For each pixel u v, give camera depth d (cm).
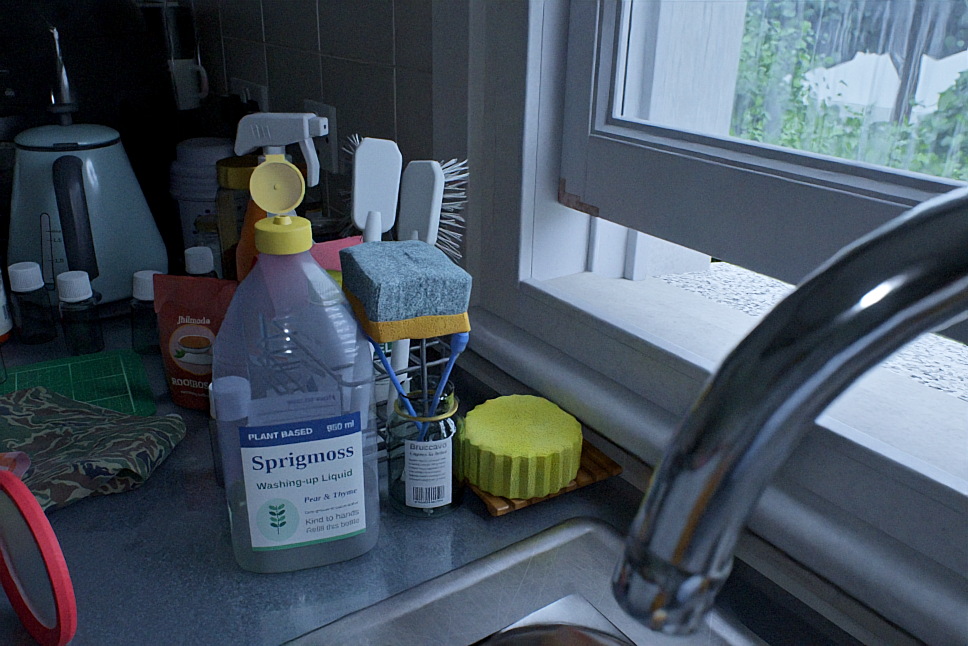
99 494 63.9
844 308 18.6
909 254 18.2
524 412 66.5
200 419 75.7
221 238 100.4
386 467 68.8
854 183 51.2
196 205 112.0
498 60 72.2
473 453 62.5
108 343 91.1
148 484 65.8
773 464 20.3
